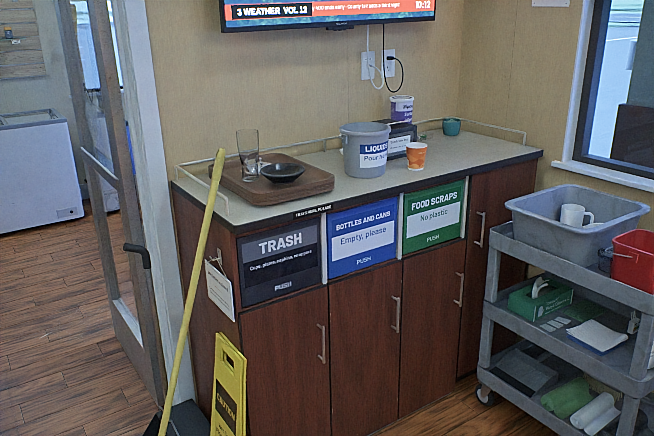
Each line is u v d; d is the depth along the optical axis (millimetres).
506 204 2089
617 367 1929
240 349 1857
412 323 2268
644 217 2129
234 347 1881
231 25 1938
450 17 2594
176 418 2288
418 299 2245
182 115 2039
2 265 3922
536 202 2184
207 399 2315
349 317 2063
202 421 2269
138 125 1970
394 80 2523
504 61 2497
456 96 2763
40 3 4548
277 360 1933
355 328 2097
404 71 2539
